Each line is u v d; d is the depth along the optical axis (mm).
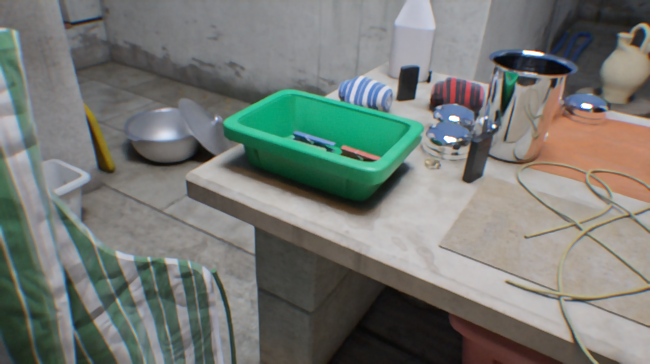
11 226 293
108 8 3248
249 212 627
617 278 522
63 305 338
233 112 2813
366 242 557
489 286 505
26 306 314
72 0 3099
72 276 390
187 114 2194
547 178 702
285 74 2705
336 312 867
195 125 2183
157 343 525
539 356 676
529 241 570
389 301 1056
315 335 812
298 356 844
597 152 779
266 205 614
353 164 568
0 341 319
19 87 292
